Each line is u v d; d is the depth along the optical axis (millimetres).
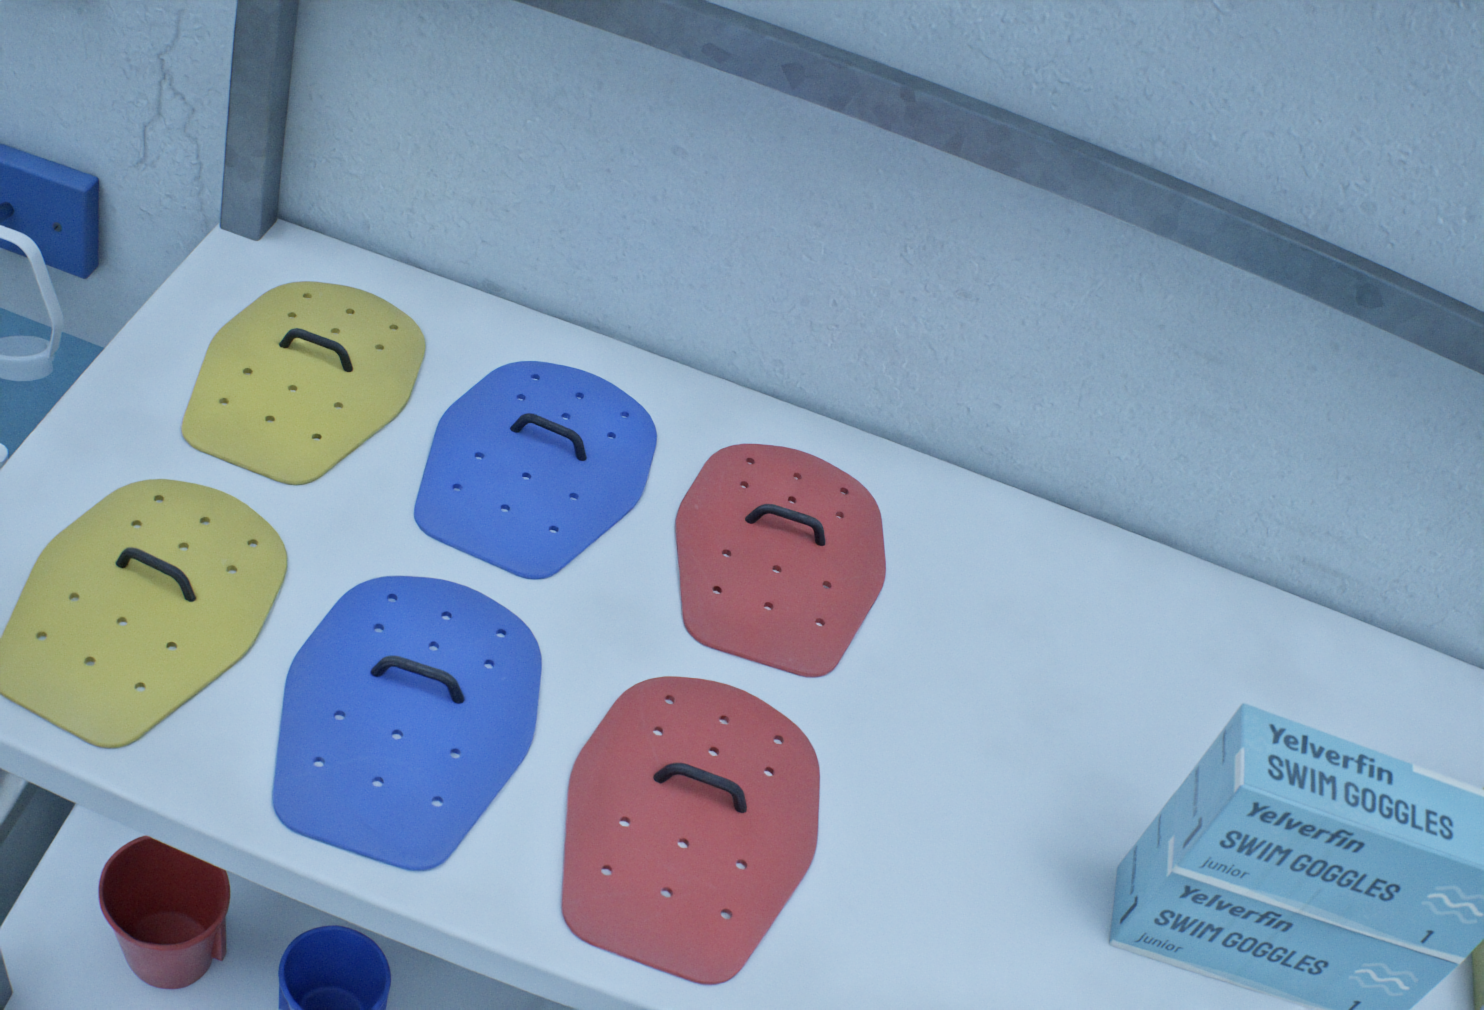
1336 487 960
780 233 946
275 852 696
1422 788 705
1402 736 942
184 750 720
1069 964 763
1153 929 761
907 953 745
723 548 902
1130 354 938
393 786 734
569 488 904
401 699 770
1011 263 920
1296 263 834
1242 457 965
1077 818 832
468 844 727
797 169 915
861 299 962
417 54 924
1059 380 963
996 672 893
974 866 792
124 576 776
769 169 919
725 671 843
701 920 726
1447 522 954
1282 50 792
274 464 858
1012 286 929
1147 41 810
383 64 933
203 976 1029
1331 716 939
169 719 729
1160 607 969
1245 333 908
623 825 757
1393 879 698
